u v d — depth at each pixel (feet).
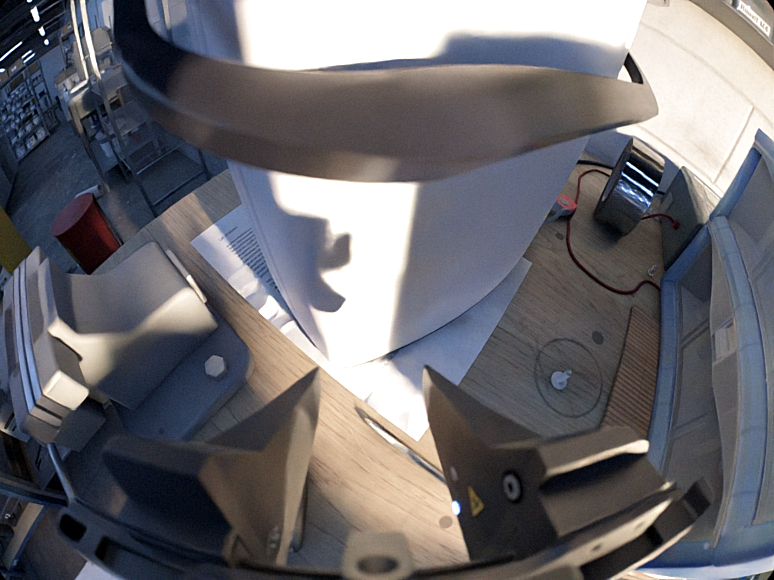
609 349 0.825
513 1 0.184
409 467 0.638
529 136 0.201
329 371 0.760
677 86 0.940
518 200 0.503
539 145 0.231
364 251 0.406
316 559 0.498
